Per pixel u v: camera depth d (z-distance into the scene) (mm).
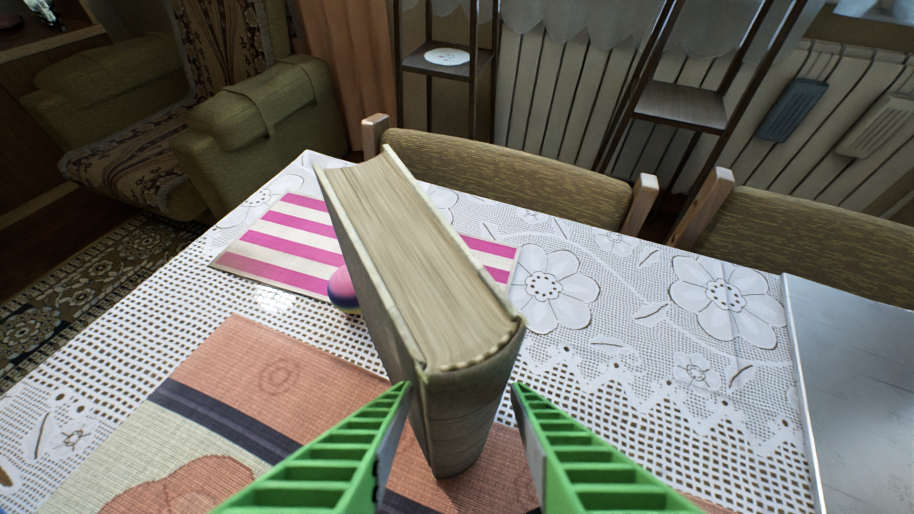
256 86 1204
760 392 324
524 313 371
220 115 1072
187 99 1559
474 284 147
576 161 1553
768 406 317
